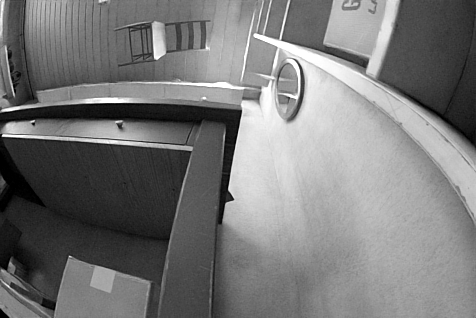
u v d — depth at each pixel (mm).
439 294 142
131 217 655
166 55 1909
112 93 1697
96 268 260
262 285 736
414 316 169
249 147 1523
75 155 432
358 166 503
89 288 223
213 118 541
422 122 80
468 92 104
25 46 1191
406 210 304
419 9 65
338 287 463
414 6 65
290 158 1094
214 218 298
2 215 352
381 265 332
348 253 472
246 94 2322
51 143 394
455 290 111
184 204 309
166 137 460
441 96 120
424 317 143
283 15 640
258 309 643
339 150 614
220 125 520
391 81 122
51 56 1537
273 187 1225
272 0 589
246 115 1957
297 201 923
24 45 1145
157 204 585
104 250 711
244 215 1030
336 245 543
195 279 217
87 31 1465
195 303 190
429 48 89
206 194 333
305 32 412
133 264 704
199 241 262
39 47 1339
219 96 1819
